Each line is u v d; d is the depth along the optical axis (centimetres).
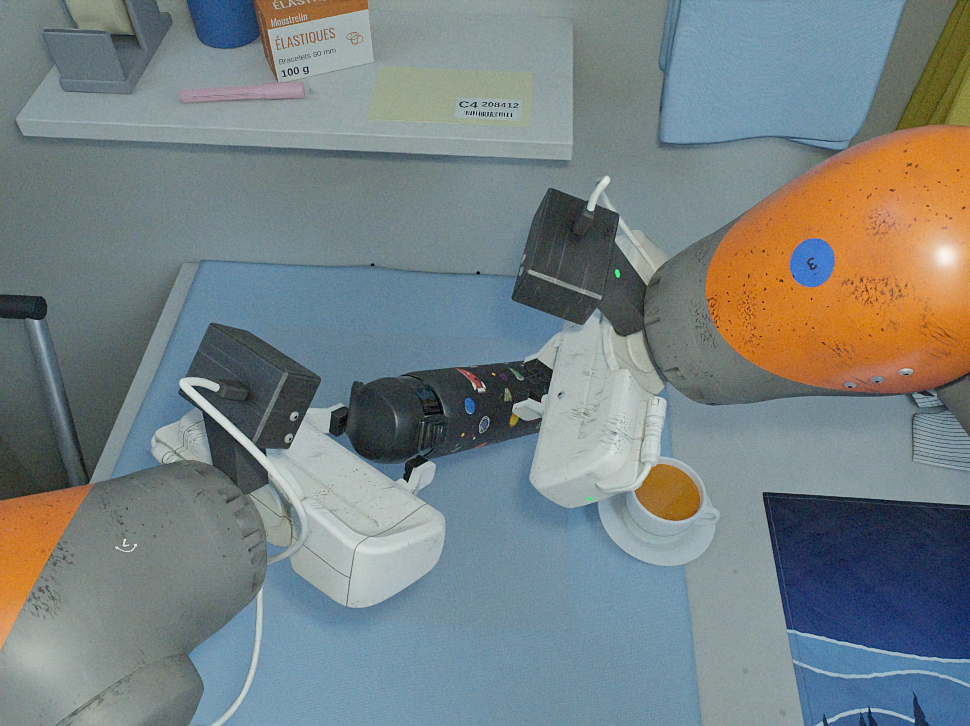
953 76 86.1
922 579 100.0
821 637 95.5
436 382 60.8
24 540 38.1
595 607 97.7
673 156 112.8
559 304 47.0
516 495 107.3
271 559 49.2
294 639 95.4
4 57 108.5
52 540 38.7
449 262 131.5
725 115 85.5
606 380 52.8
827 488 108.1
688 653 94.2
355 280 131.7
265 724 89.4
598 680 92.3
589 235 47.5
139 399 117.5
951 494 107.5
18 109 114.8
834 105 84.4
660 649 94.4
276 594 98.8
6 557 37.1
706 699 91.2
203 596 43.3
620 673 92.7
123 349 155.5
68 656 36.1
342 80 89.9
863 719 89.8
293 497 42.8
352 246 130.4
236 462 46.6
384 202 122.9
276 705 90.6
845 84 82.7
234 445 45.7
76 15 86.8
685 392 49.5
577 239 47.2
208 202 125.5
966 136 36.3
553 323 126.2
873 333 37.9
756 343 43.0
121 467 110.0
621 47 101.0
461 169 117.1
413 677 92.6
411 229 126.7
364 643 95.1
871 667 93.3
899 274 36.4
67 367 161.4
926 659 93.9
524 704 90.7
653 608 97.5
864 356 39.3
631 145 111.9
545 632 95.9
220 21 91.2
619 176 116.0
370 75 90.6
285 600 98.4
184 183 122.9
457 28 96.8
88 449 185.0
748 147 110.8
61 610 36.6
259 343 47.0
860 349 39.0
